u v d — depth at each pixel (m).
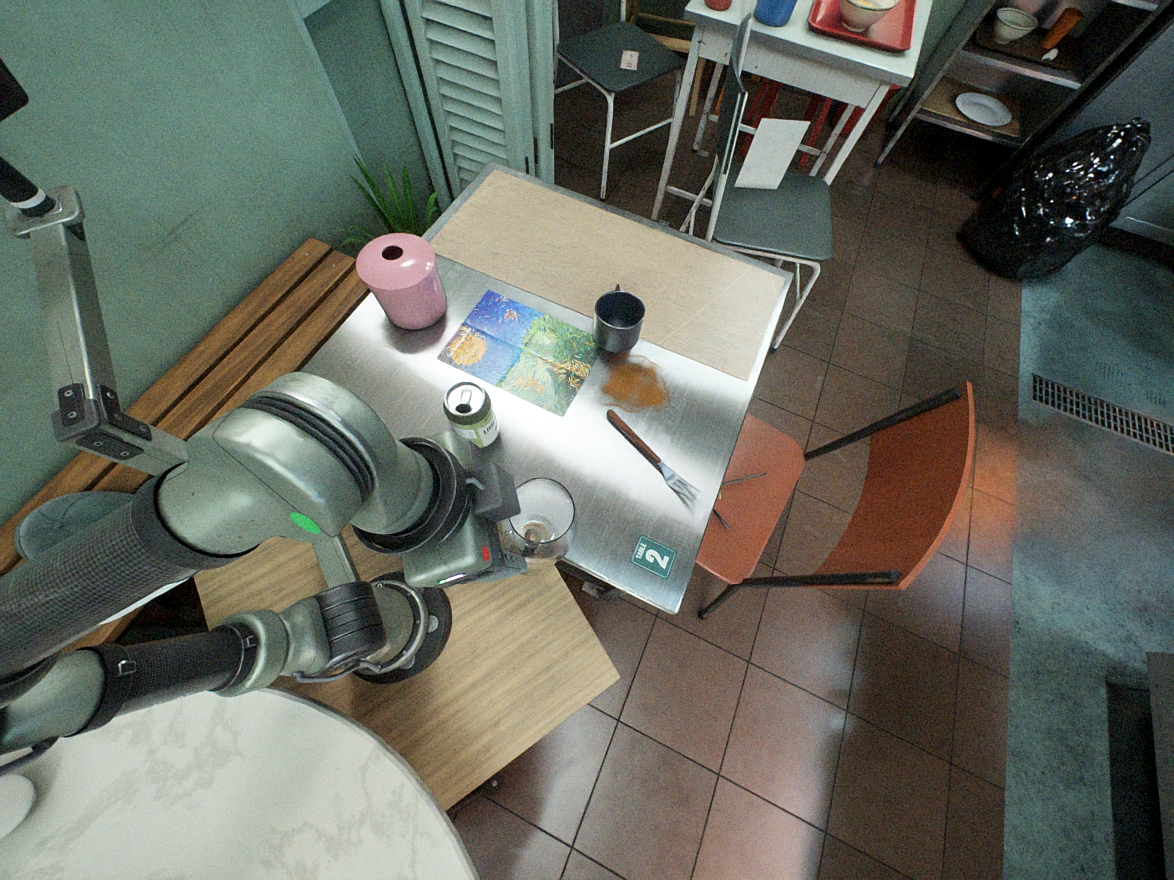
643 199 2.018
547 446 0.667
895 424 0.779
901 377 1.681
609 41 1.731
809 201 1.398
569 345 0.746
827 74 1.277
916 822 1.105
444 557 0.250
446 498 0.236
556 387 0.710
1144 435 1.636
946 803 1.125
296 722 0.505
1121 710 1.240
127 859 0.448
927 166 2.247
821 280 1.869
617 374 0.727
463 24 1.189
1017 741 1.193
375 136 1.357
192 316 1.021
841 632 1.283
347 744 0.499
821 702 1.205
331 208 1.243
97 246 0.816
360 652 0.483
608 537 0.614
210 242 0.991
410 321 0.717
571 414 0.692
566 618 0.733
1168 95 1.593
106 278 0.848
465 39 1.226
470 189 0.894
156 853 0.452
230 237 1.026
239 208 1.017
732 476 0.988
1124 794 1.156
